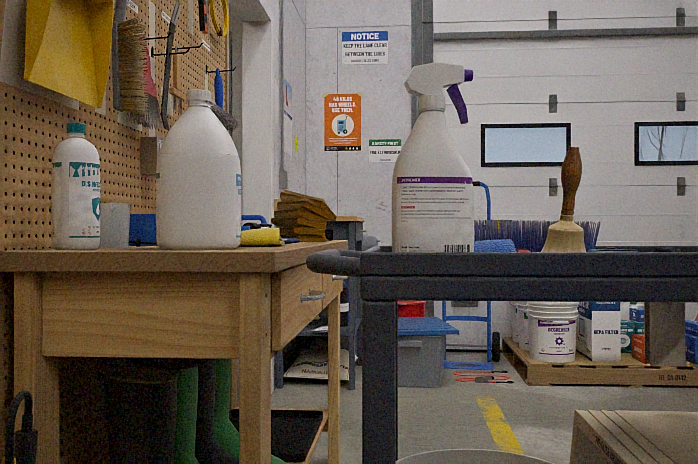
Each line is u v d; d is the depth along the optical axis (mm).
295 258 1343
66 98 1440
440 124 871
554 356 3969
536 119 4978
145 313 1199
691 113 4893
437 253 806
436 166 858
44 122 1352
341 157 5146
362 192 5133
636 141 4915
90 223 1254
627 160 4927
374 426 813
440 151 862
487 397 3651
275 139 3932
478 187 5009
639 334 4122
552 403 3523
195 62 2337
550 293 795
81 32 1420
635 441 1006
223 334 1188
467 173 868
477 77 5010
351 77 5142
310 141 5166
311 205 2116
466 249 864
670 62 4906
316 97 5164
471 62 5016
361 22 5138
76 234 1238
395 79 5116
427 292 806
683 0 4901
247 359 1160
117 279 1203
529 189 4980
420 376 3884
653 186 4912
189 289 1193
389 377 811
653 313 1184
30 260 1169
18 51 1261
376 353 813
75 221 1237
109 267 1158
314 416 2454
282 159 4060
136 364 1515
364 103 5133
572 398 3628
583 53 4954
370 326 813
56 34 1314
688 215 4892
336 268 873
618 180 4931
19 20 1264
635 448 975
